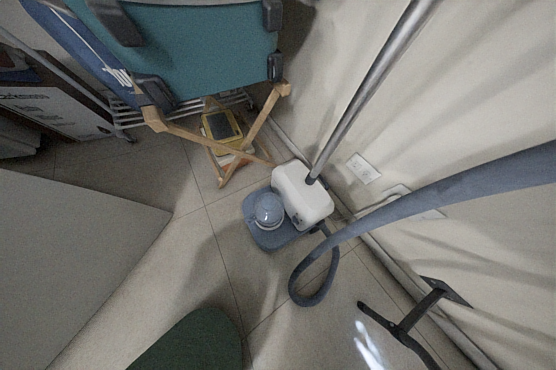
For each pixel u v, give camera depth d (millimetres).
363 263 609
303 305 513
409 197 168
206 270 575
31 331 420
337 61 412
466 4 246
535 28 222
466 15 247
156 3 223
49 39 832
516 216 287
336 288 562
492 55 242
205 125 697
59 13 582
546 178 110
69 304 454
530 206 273
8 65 671
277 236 556
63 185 361
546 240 282
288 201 500
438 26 265
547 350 367
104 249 469
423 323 536
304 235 654
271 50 335
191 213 687
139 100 336
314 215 425
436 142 310
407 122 333
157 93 270
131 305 529
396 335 396
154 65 262
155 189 744
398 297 562
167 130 362
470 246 352
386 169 416
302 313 522
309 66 503
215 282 557
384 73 175
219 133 673
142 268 577
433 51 275
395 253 535
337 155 563
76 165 795
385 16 308
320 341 494
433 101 292
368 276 586
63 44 634
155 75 269
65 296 439
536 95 233
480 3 239
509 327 389
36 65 763
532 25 223
